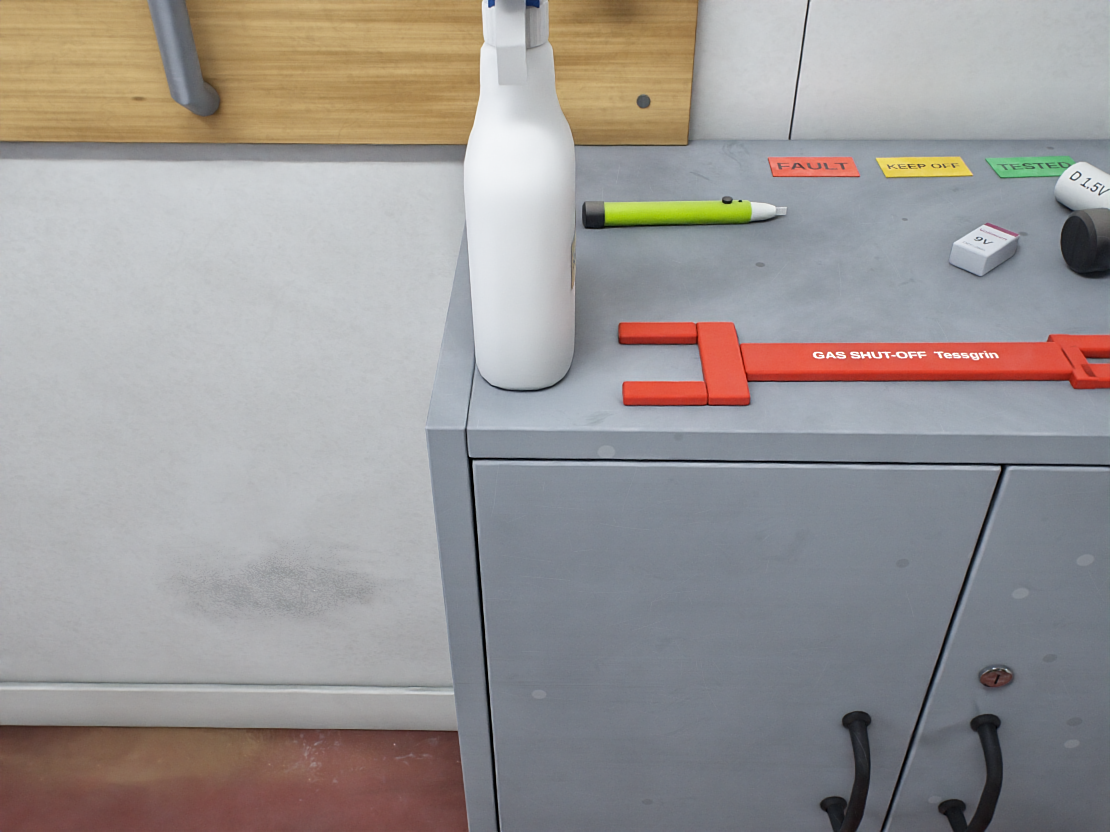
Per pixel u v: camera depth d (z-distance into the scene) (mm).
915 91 896
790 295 723
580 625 720
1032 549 663
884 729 783
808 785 830
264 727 1461
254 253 1010
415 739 1449
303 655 1383
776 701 766
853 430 610
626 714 780
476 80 880
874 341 679
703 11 859
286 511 1222
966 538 659
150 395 1120
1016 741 787
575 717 784
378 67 875
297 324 1059
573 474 634
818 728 784
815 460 623
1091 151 895
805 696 761
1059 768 806
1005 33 865
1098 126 912
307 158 948
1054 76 886
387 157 945
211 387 1112
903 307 710
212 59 875
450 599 706
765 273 746
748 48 877
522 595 702
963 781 821
